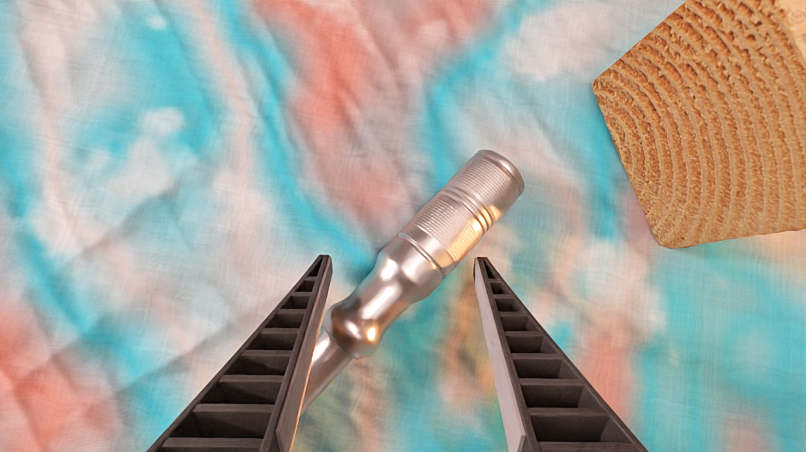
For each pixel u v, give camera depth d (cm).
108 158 18.3
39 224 17.5
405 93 20.3
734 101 14.6
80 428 16.4
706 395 19.4
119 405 16.7
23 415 16.3
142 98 18.9
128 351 17.1
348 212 19.0
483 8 21.6
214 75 19.4
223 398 12.0
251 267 18.1
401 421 17.7
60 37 19.0
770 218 14.7
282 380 11.7
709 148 16.1
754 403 19.6
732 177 15.5
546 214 20.0
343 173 19.3
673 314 19.9
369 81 20.2
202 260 18.0
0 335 16.7
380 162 19.6
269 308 17.9
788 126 13.2
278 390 11.8
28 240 17.4
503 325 14.5
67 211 17.7
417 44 20.9
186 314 17.5
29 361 16.6
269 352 12.6
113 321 17.2
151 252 17.8
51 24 19.0
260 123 19.3
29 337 16.8
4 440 16.1
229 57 19.7
